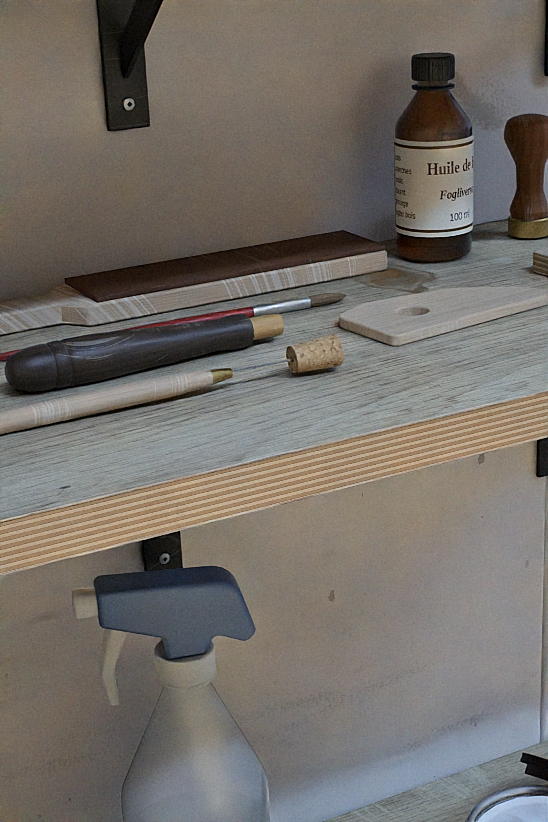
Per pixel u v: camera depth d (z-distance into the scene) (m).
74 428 0.602
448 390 0.625
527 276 0.789
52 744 0.879
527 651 1.042
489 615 1.015
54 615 0.854
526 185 0.856
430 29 0.855
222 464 0.558
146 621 0.785
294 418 0.601
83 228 0.791
